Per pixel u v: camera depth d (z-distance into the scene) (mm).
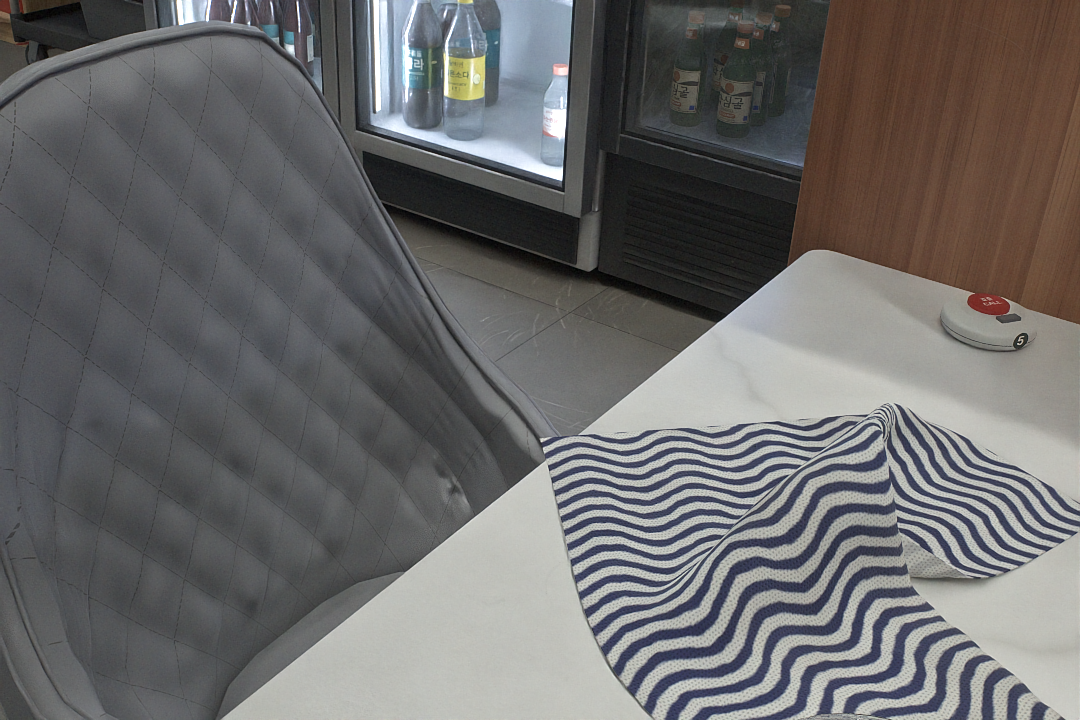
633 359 2202
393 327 944
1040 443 674
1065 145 769
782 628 517
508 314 2335
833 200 881
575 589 548
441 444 991
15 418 684
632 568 559
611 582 549
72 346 717
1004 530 599
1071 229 788
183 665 821
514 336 2258
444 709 480
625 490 615
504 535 580
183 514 808
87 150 706
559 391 2091
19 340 684
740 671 498
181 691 818
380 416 961
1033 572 572
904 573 548
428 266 2508
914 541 588
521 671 501
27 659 663
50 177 687
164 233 760
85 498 737
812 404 700
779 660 502
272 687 486
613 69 2201
